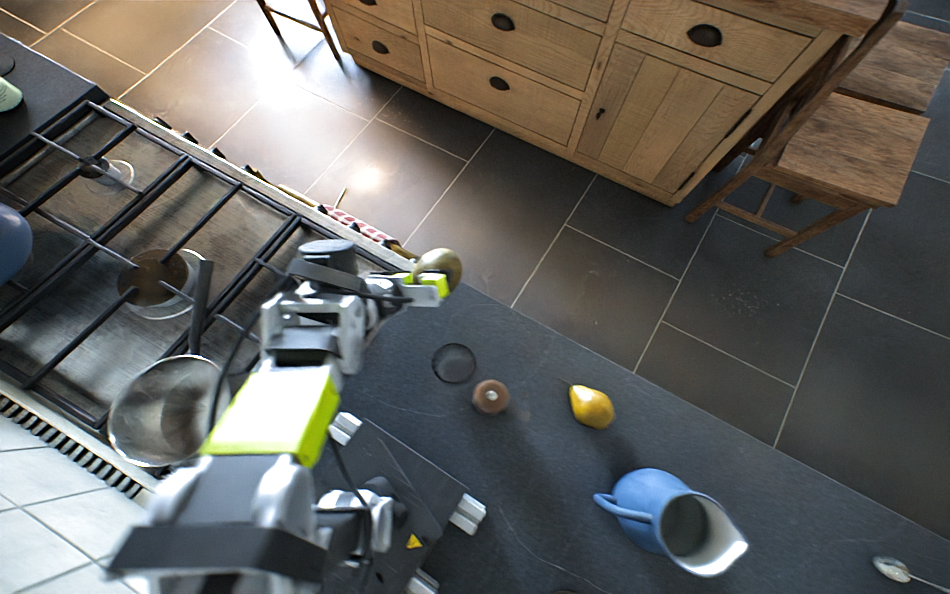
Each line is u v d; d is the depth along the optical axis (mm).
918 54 1486
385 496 519
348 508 401
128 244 799
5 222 703
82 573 457
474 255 1743
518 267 1724
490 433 644
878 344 1609
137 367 719
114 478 606
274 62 2110
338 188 1859
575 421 650
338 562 339
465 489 575
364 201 1835
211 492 239
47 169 854
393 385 670
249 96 2037
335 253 378
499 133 1958
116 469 651
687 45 1153
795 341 1614
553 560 586
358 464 578
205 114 1999
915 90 1436
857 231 1772
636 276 1708
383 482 549
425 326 703
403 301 411
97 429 651
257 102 2027
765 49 1072
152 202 798
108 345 733
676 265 1725
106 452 628
